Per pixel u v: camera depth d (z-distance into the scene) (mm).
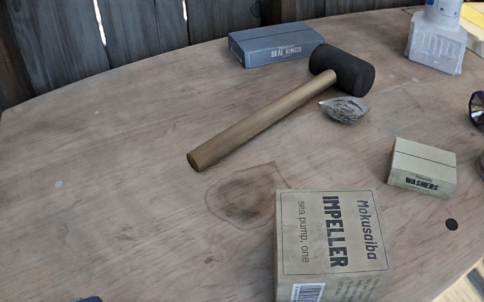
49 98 613
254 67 632
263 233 384
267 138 493
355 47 681
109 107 571
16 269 352
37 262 361
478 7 954
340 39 708
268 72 617
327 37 715
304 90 511
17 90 600
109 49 731
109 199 428
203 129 514
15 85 591
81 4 637
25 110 593
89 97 600
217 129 512
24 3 572
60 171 468
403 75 602
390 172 407
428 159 405
